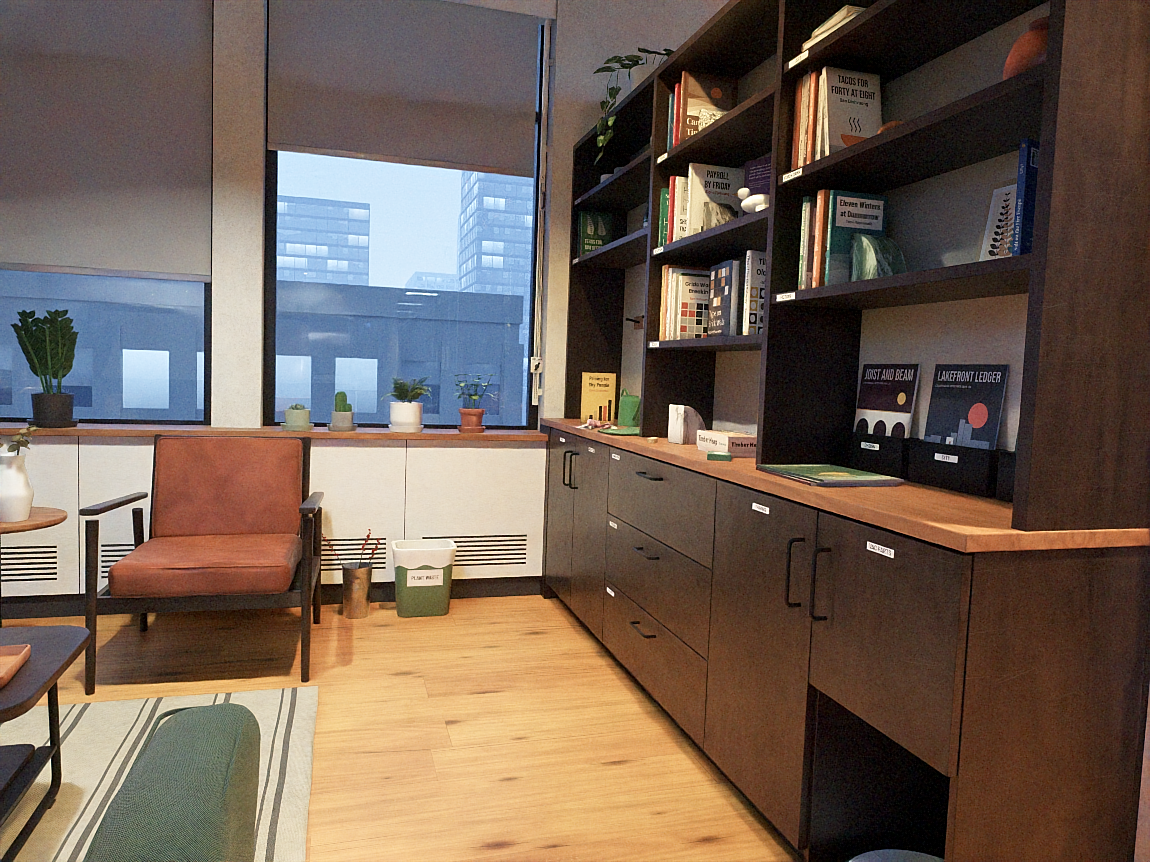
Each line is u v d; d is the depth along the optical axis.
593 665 2.961
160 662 2.834
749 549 1.916
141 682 2.654
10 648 1.762
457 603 3.675
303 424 3.497
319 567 3.216
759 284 2.374
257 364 3.542
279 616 3.393
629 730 2.432
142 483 3.311
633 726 2.461
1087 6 1.247
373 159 3.667
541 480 3.801
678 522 2.317
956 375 1.815
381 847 1.796
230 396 3.521
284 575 2.660
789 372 2.107
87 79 3.326
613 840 1.856
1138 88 1.288
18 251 3.303
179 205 3.460
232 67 3.423
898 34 1.778
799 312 2.102
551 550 3.683
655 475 2.490
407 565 3.405
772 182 2.069
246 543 2.882
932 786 1.773
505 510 3.762
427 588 3.446
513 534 3.782
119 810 0.801
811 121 1.951
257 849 1.760
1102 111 1.271
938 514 1.433
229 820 0.844
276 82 3.532
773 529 1.812
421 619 3.424
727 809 2.007
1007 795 1.323
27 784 1.762
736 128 2.396
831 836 1.706
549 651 3.091
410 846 1.804
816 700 1.674
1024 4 1.617
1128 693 1.384
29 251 3.314
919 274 1.545
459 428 3.711
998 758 1.312
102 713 2.396
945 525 1.323
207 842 0.765
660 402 2.942
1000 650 1.296
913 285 1.577
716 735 2.066
